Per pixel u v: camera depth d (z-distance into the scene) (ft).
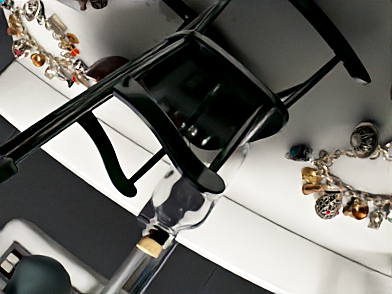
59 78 1.278
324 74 0.522
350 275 1.054
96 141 0.552
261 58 0.700
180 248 2.285
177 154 0.380
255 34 0.669
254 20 0.648
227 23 0.689
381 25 0.515
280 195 1.022
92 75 0.877
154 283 2.127
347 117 0.676
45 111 1.363
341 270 1.066
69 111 0.367
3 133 2.666
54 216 2.338
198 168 0.378
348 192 0.812
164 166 1.275
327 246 1.109
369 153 0.627
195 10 0.711
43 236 1.283
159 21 0.792
